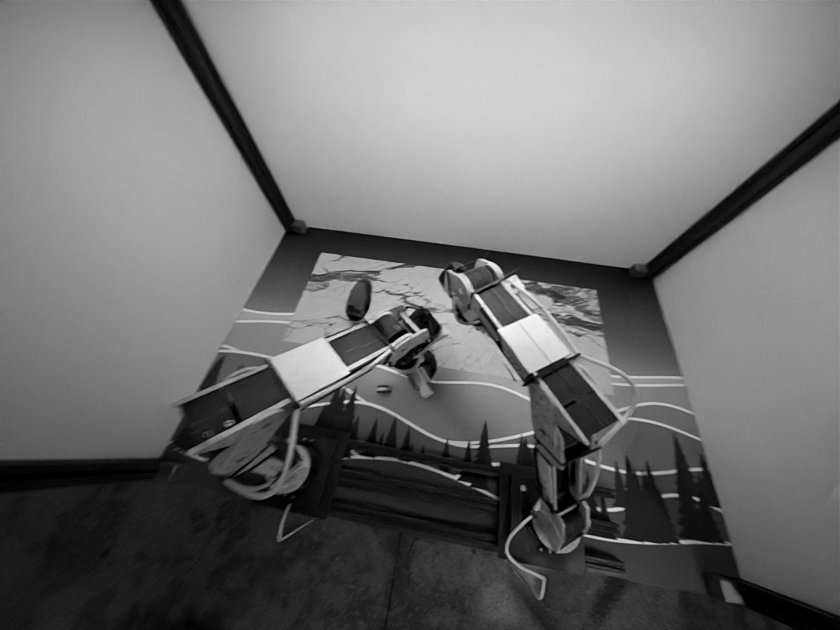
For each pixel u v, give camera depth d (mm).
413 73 568
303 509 597
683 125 564
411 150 717
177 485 1340
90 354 499
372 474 652
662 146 606
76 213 450
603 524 588
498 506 607
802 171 557
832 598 428
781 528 507
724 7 418
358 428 702
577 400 362
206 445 244
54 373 452
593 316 862
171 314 644
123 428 573
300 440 651
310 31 535
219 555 1209
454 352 803
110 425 548
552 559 555
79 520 1266
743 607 1120
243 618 1110
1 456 404
